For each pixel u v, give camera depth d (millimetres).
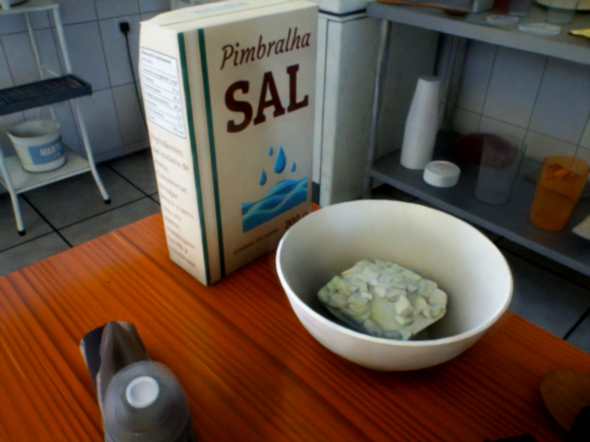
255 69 283
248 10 281
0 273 1794
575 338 1575
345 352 240
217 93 270
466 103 2191
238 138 294
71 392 262
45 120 2090
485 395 264
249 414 253
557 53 1278
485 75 2082
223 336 295
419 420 251
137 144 2601
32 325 301
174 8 2322
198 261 322
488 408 257
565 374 263
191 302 318
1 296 321
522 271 1841
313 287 299
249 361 280
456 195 1782
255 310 313
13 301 317
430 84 1775
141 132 2587
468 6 1513
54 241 1955
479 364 281
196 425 247
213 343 290
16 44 2038
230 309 313
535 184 1853
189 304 317
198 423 248
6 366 275
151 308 313
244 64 276
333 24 1677
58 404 256
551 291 1754
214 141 282
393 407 257
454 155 2039
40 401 257
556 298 1724
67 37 2158
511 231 1604
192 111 264
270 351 286
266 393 263
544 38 1289
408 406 258
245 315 309
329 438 242
